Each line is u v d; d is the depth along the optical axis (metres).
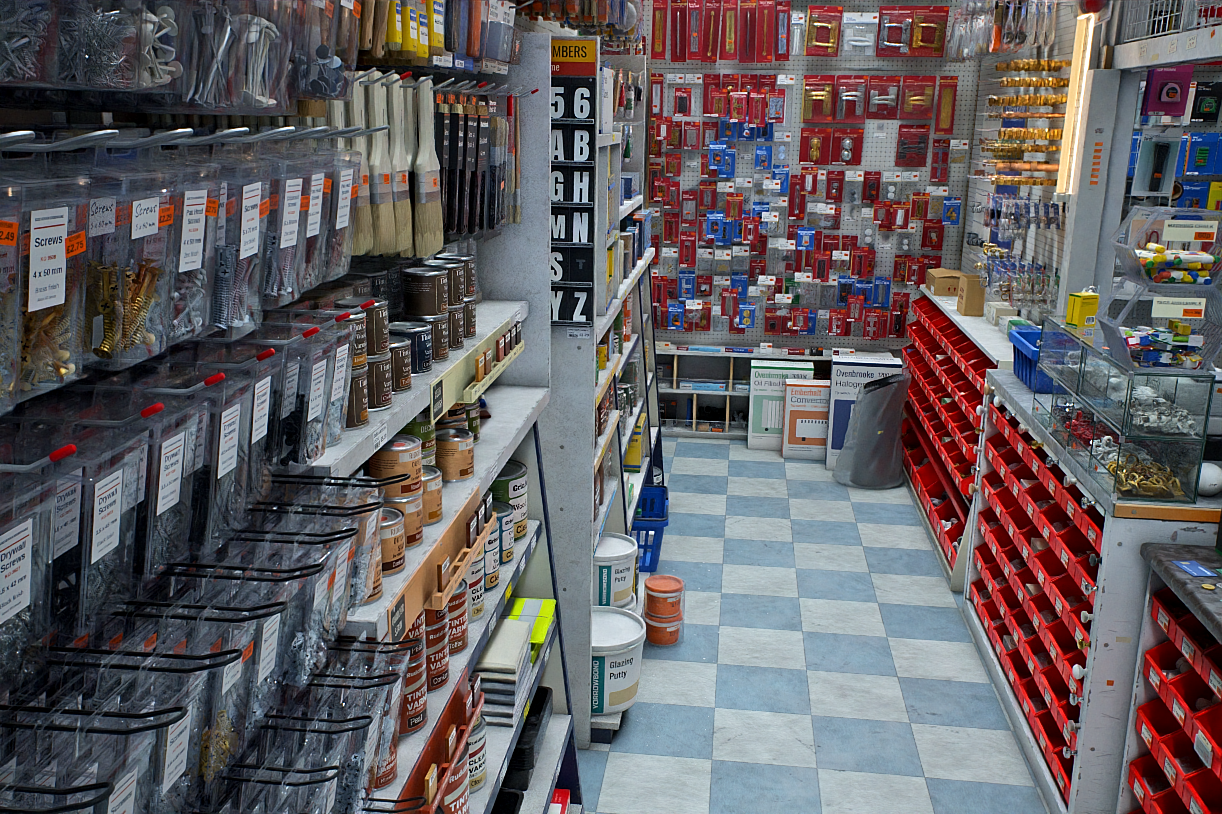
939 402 5.180
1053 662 3.374
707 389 6.538
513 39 2.328
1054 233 4.489
